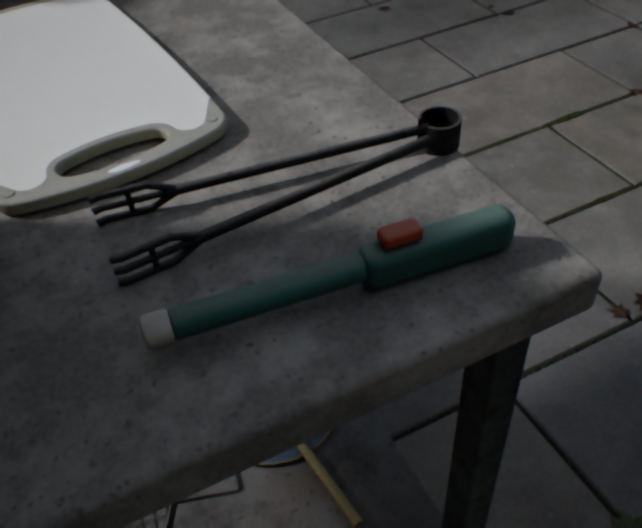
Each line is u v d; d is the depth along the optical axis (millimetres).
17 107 588
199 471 352
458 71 1971
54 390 381
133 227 480
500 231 418
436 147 511
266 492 812
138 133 548
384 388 384
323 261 442
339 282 399
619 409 1127
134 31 683
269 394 369
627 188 1539
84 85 608
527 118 1771
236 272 440
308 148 536
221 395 371
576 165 1612
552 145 1676
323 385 371
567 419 1120
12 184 505
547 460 1070
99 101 586
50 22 713
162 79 606
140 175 515
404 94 1899
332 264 400
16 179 509
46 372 391
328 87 602
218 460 354
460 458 597
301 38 676
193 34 699
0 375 391
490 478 607
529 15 2201
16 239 479
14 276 451
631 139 1672
